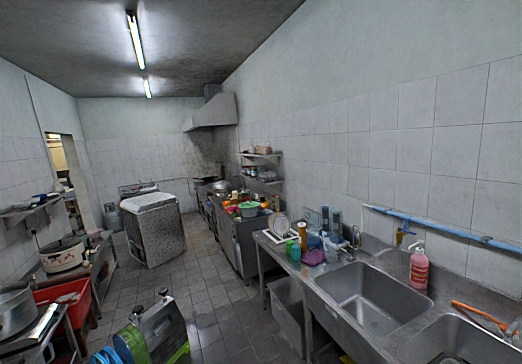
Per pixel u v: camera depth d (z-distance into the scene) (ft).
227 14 6.511
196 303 8.345
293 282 7.171
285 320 6.423
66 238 8.264
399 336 3.285
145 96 16.352
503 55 2.956
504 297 3.288
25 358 4.433
